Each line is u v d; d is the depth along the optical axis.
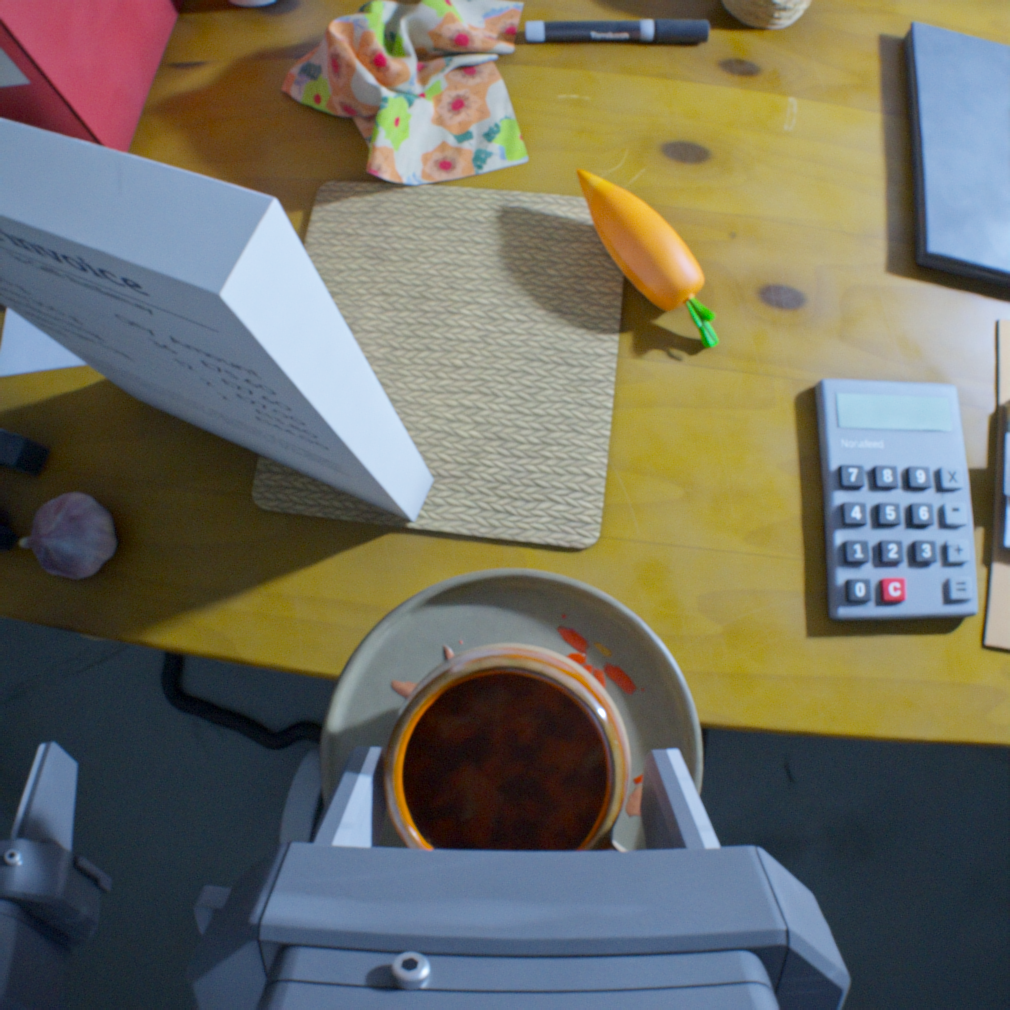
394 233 0.508
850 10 0.538
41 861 0.260
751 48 0.532
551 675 0.187
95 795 1.317
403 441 0.376
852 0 0.540
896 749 1.260
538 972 0.111
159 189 0.183
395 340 0.491
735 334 0.484
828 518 0.448
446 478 0.471
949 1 0.538
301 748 1.319
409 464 0.403
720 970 0.109
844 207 0.500
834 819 1.243
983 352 0.473
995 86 0.495
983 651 0.434
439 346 0.489
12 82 0.436
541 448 0.472
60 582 0.475
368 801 0.179
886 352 0.477
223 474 0.483
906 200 0.499
